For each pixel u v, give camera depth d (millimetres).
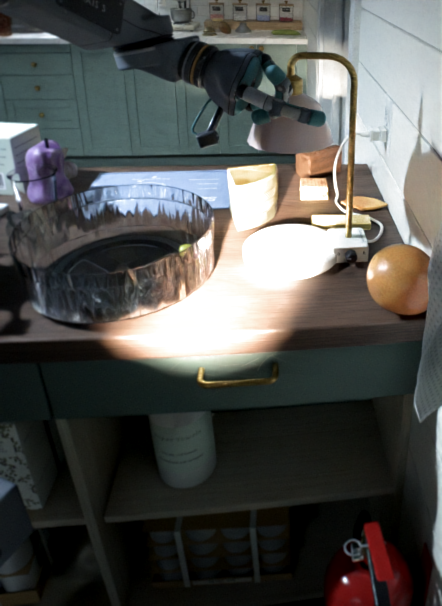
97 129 3423
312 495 973
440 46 735
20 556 973
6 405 739
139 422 1103
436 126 761
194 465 950
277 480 999
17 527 516
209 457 978
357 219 1006
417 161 865
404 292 706
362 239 898
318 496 972
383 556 703
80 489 849
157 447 933
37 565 1023
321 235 928
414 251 734
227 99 675
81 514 895
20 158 1030
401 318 749
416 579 901
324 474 1019
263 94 659
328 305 769
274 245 886
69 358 667
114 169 1196
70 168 1110
